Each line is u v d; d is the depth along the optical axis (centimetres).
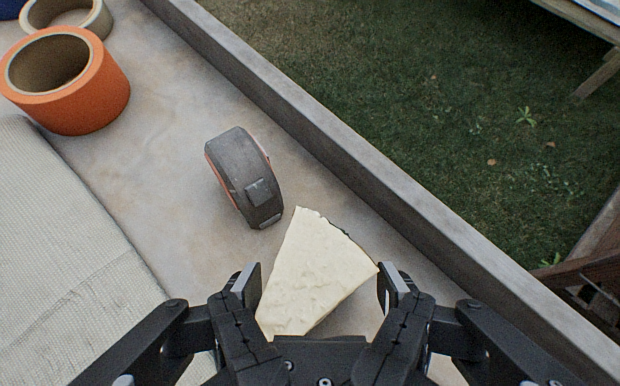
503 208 112.9
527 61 139.5
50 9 36.5
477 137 123.4
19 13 36.9
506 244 106.4
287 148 29.6
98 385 7.8
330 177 28.3
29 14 34.4
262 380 6.8
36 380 21.5
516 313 20.6
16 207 25.0
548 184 115.5
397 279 13.6
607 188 114.8
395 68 139.9
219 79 33.1
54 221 24.9
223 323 9.5
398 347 8.2
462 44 145.7
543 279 85.0
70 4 37.3
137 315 22.7
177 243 26.0
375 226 26.4
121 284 23.7
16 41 35.8
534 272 90.4
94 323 22.3
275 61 143.2
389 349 8.1
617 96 130.6
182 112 31.4
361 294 24.2
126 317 22.6
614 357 17.8
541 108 128.8
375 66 139.4
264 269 25.0
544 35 145.5
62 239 24.4
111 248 24.9
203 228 26.5
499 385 8.9
